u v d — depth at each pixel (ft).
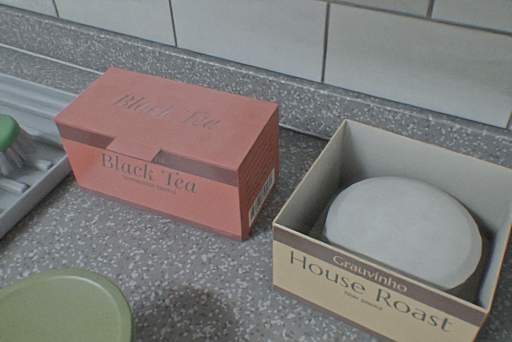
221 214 1.195
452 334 0.909
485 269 1.109
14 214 1.275
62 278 0.931
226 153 1.101
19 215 1.292
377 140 1.205
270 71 1.500
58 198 1.369
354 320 1.044
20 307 0.890
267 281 1.156
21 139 1.379
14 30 1.897
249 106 1.225
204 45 1.545
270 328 1.070
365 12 1.239
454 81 1.245
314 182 1.146
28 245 1.253
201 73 1.591
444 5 1.142
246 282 1.156
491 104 1.238
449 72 1.236
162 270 1.187
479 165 1.104
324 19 1.303
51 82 1.790
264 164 1.237
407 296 0.908
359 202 1.114
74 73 1.830
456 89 1.256
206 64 1.557
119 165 1.230
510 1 1.073
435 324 0.916
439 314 0.893
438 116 1.319
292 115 1.526
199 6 1.461
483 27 1.143
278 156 1.340
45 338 0.845
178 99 1.255
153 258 1.213
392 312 0.960
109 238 1.262
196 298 1.128
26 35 1.883
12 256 1.230
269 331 1.065
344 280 0.976
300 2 1.303
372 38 1.274
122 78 1.332
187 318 1.093
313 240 0.950
